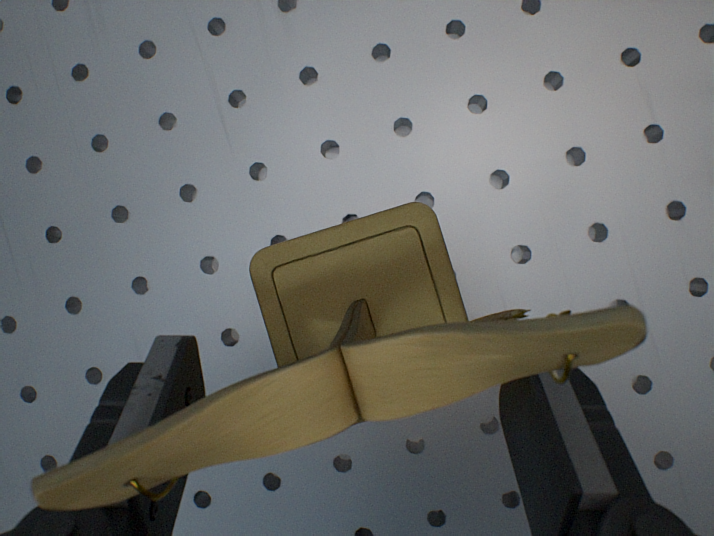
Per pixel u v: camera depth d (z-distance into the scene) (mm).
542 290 190
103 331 203
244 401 80
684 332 187
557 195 189
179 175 199
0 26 210
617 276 188
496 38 190
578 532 85
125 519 83
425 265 175
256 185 197
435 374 81
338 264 177
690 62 185
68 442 204
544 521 95
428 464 194
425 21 192
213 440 80
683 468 187
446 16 191
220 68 198
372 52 194
